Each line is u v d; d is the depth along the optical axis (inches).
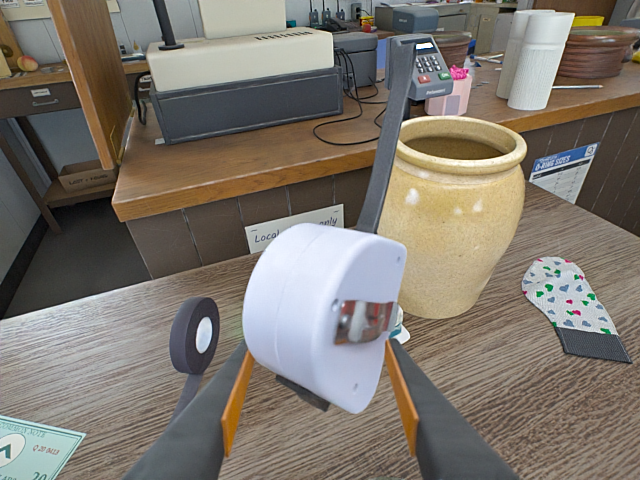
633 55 41.99
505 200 14.41
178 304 21.11
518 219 15.59
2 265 68.27
